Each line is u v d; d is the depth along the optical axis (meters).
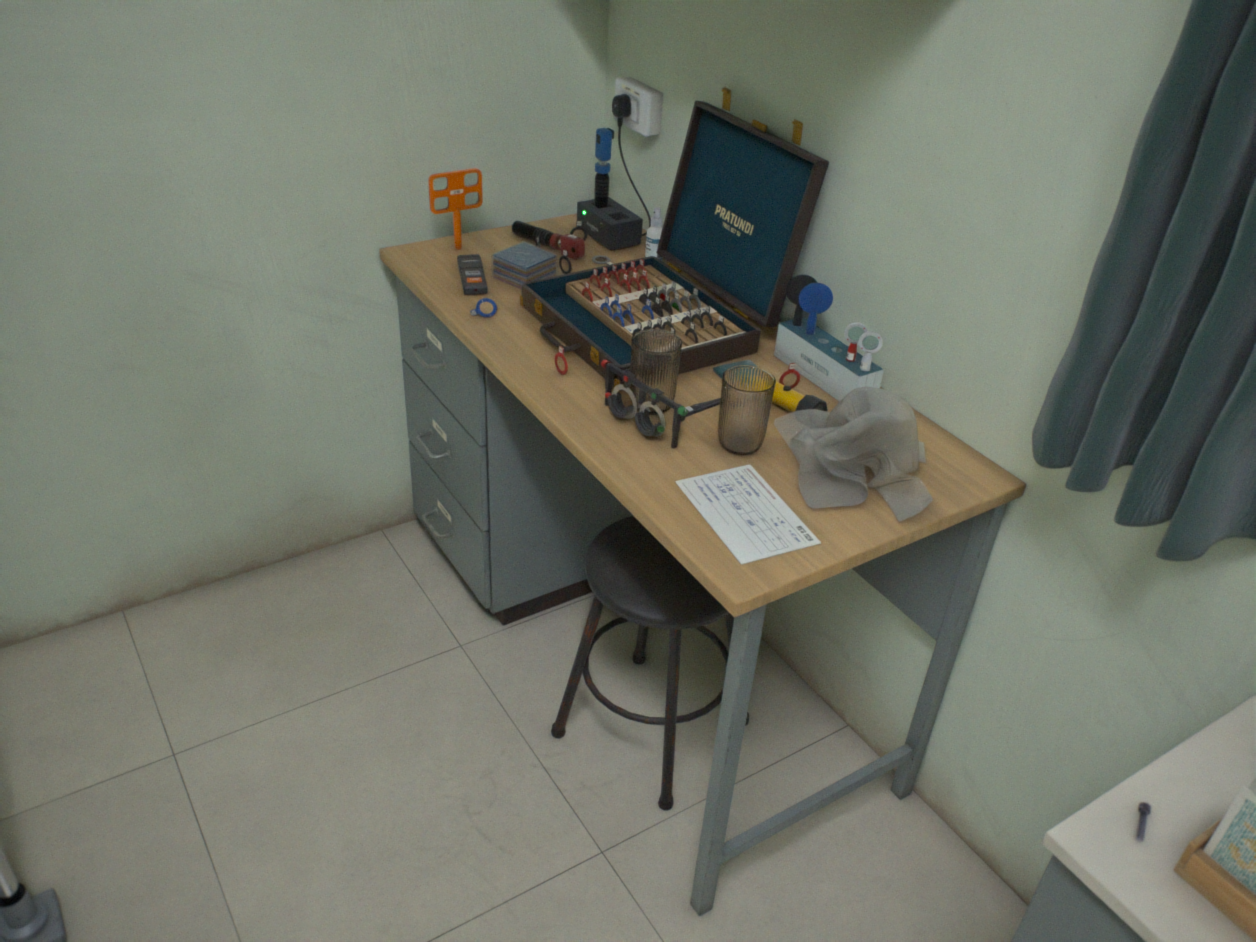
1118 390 1.256
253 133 1.953
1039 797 1.779
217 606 2.360
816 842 1.956
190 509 2.291
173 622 2.311
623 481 1.549
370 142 2.083
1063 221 1.436
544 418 1.693
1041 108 1.417
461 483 2.200
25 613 2.206
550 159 2.326
